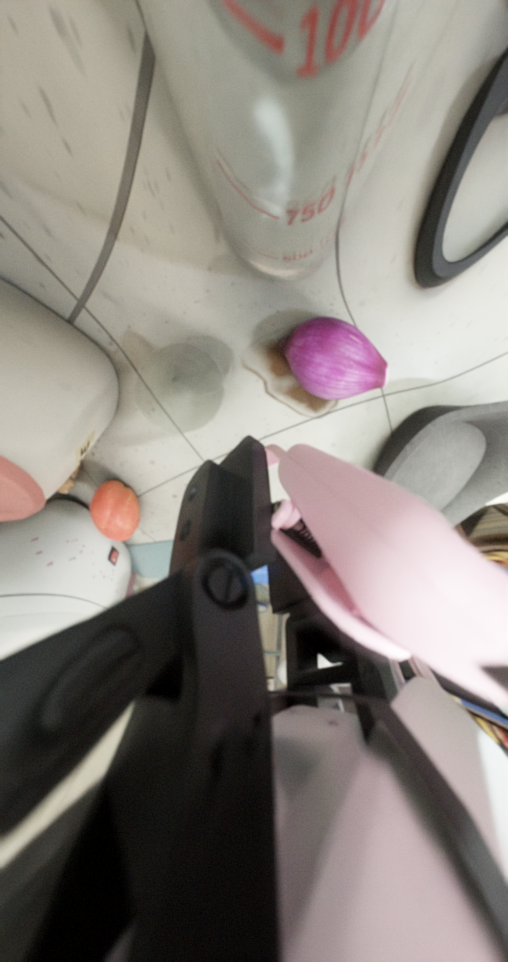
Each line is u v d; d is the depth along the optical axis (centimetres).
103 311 13.0
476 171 9.9
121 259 11.4
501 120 9.5
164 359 16.6
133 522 25.6
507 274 11.7
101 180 10.2
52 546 23.3
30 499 10.4
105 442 22.8
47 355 11.0
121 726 47.2
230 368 17.7
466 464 20.0
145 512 31.9
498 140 9.7
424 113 9.2
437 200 9.6
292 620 6.5
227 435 22.6
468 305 12.2
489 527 173.2
